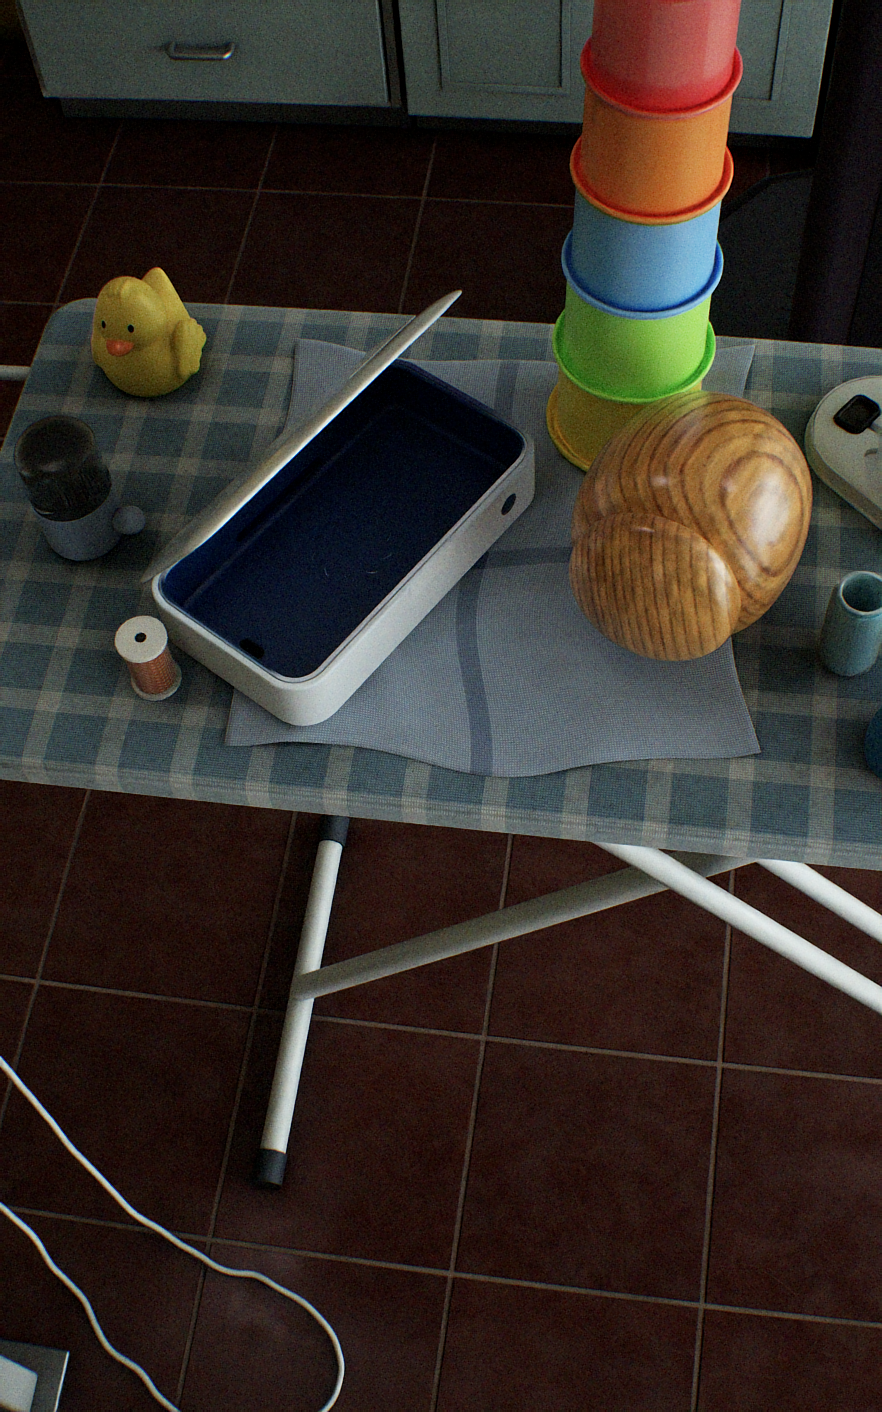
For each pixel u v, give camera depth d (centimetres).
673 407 87.7
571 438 100.2
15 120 254.9
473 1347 158.5
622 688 93.0
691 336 91.5
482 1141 168.9
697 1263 161.1
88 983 180.6
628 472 85.3
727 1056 171.7
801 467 88.0
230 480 102.4
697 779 89.8
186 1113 172.4
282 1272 163.4
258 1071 174.3
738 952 177.4
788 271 192.8
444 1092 171.8
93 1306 162.8
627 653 94.1
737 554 84.3
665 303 88.1
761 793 89.1
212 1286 163.1
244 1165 169.2
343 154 245.2
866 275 153.6
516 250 232.4
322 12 222.4
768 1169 165.4
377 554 97.3
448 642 95.3
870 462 98.9
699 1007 174.6
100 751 93.2
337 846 184.3
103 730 93.9
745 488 84.1
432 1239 164.2
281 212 239.6
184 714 94.1
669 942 178.5
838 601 88.0
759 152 239.8
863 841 87.4
